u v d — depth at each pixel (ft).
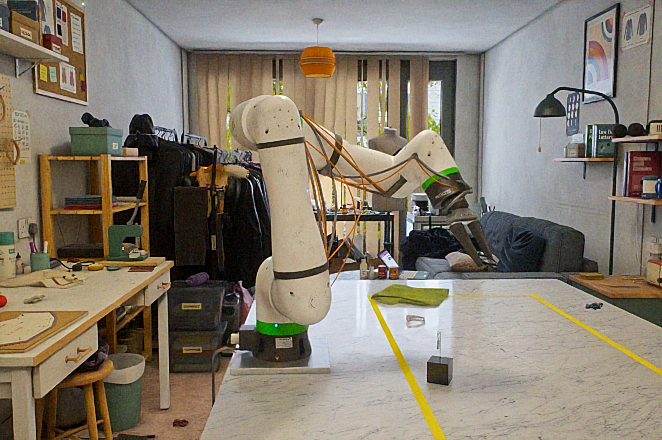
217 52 20.691
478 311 6.787
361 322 6.313
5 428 8.729
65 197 10.908
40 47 8.512
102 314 6.577
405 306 7.018
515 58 17.839
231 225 12.069
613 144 11.773
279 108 4.173
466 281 8.503
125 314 11.190
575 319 6.448
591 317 6.536
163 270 9.208
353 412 4.040
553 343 5.591
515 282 8.437
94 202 10.037
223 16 15.941
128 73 14.607
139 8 15.151
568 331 5.991
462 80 21.472
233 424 3.856
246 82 20.879
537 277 11.032
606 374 4.779
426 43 19.513
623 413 4.040
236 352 5.156
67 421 9.137
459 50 20.733
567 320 6.408
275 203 4.315
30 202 9.577
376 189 5.319
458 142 21.667
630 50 11.375
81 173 11.653
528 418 3.953
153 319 13.568
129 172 13.170
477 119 21.614
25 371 5.067
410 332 5.942
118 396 9.029
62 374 5.612
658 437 3.692
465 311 6.785
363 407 4.122
